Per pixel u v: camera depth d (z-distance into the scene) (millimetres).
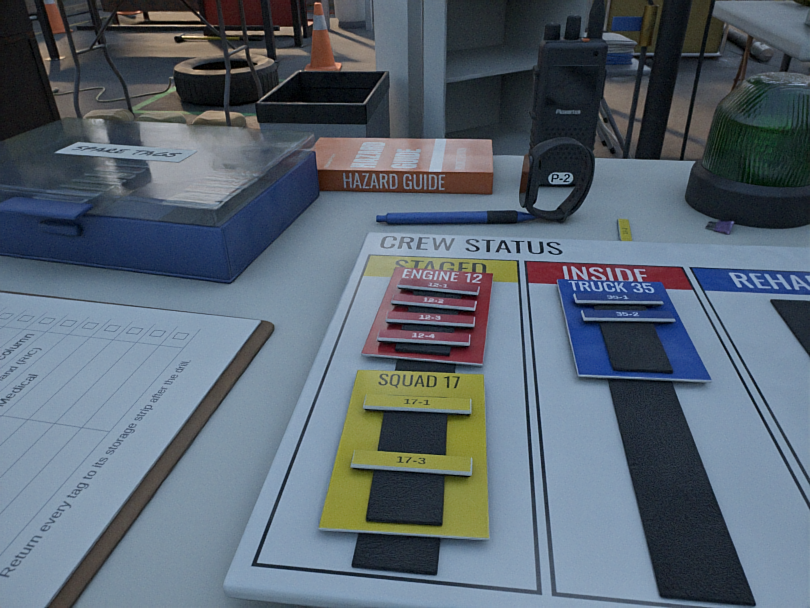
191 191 561
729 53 5099
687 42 4894
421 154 640
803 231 519
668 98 1051
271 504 259
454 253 451
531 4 2046
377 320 367
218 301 441
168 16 7880
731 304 385
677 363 326
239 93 3900
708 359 338
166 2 6860
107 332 400
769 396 311
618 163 671
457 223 545
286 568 233
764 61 4798
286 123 1599
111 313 420
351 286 413
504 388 320
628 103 3805
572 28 544
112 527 273
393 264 438
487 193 602
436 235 477
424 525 242
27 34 2047
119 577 256
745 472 269
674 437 285
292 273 474
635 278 415
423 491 254
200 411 337
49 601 242
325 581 229
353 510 249
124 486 290
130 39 6343
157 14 8092
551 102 570
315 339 399
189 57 5415
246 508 284
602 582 226
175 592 249
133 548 267
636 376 318
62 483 292
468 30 2112
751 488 262
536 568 231
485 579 228
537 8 2029
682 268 425
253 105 3941
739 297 392
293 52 5526
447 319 357
